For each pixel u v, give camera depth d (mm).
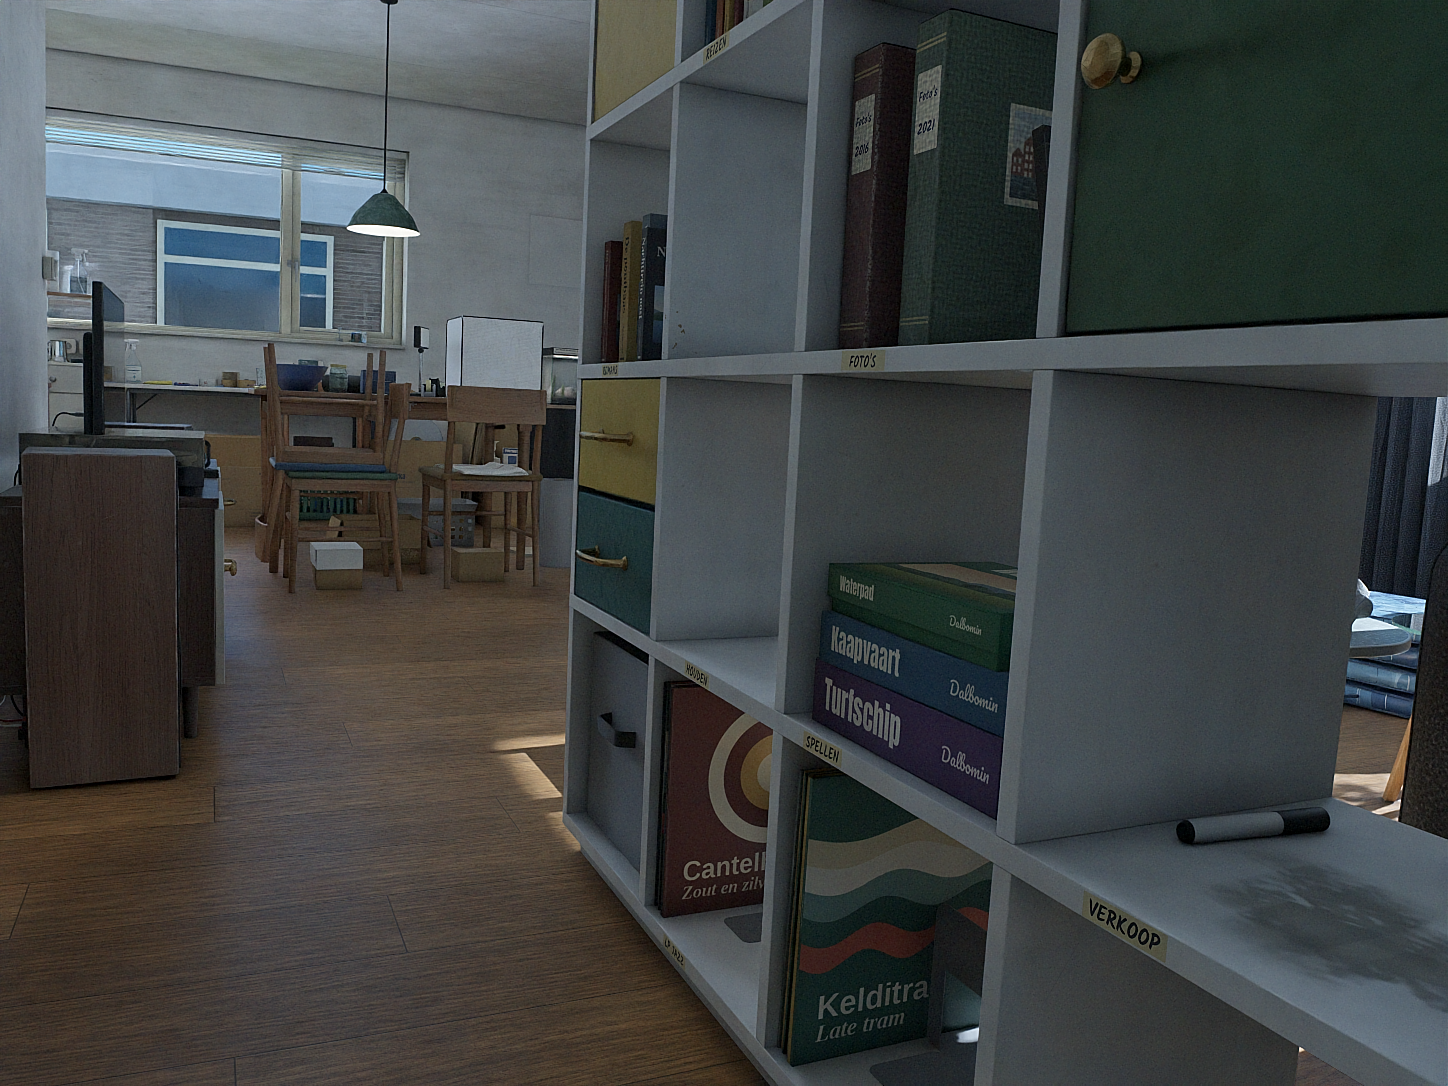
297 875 1746
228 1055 1259
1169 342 692
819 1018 1178
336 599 4111
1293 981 637
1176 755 887
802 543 1147
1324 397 906
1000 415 1228
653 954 1554
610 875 1667
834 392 1140
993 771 882
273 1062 1251
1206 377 786
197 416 6833
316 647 3321
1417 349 547
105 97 6415
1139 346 714
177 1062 1239
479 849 1888
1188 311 683
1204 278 671
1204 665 888
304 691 2826
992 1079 852
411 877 1763
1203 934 693
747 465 1520
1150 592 854
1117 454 823
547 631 3727
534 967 1500
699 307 1463
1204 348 667
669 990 1459
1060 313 785
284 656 3187
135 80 6467
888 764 1012
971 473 1222
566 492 5154
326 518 6645
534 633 3684
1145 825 884
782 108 1475
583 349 1786
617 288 1763
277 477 4116
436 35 5807
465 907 1668
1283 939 689
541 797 2154
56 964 1433
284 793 2101
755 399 1512
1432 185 542
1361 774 2549
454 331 4937
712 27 1400
